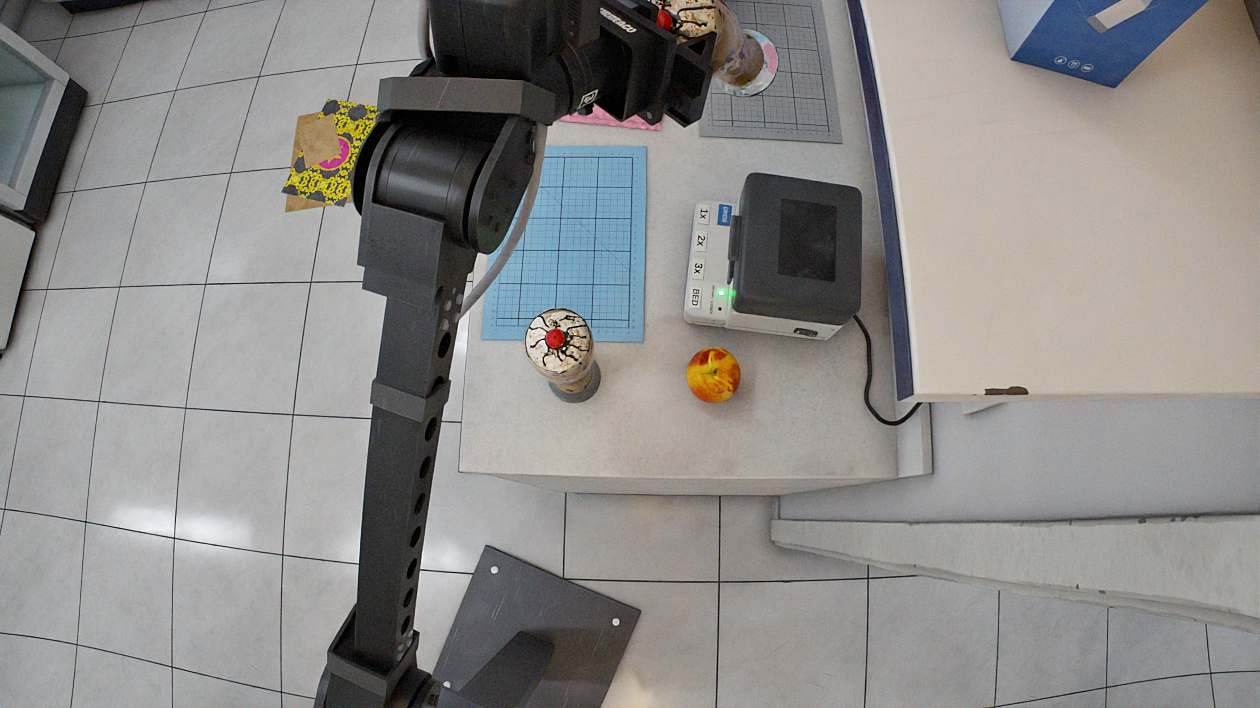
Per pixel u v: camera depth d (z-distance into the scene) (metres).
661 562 1.670
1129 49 0.242
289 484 1.726
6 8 2.165
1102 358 0.237
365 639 0.422
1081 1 0.224
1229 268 0.247
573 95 0.383
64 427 1.768
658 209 0.928
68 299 1.880
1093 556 0.420
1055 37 0.250
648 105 0.419
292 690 1.583
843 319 0.776
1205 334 0.239
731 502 1.705
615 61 0.390
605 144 0.955
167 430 1.765
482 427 0.857
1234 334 0.239
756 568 1.662
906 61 0.272
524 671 1.283
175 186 1.972
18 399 1.793
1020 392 0.235
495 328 0.886
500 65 0.313
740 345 0.879
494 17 0.289
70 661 1.582
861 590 1.641
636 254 0.909
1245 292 0.244
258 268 1.886
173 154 2.005
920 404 0.751
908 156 0.259
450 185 0.307
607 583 1.659
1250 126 0.267
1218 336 0.239
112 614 1.622
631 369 0.873
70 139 2.051
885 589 1.640
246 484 1.726
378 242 0.320
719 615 1.635
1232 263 0.247
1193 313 0.242
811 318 0.789
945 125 0.263
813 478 0.836
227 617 1.631
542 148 0.362
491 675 1.170
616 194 0.931
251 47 2.109
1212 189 0.257
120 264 1.906
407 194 0.311
